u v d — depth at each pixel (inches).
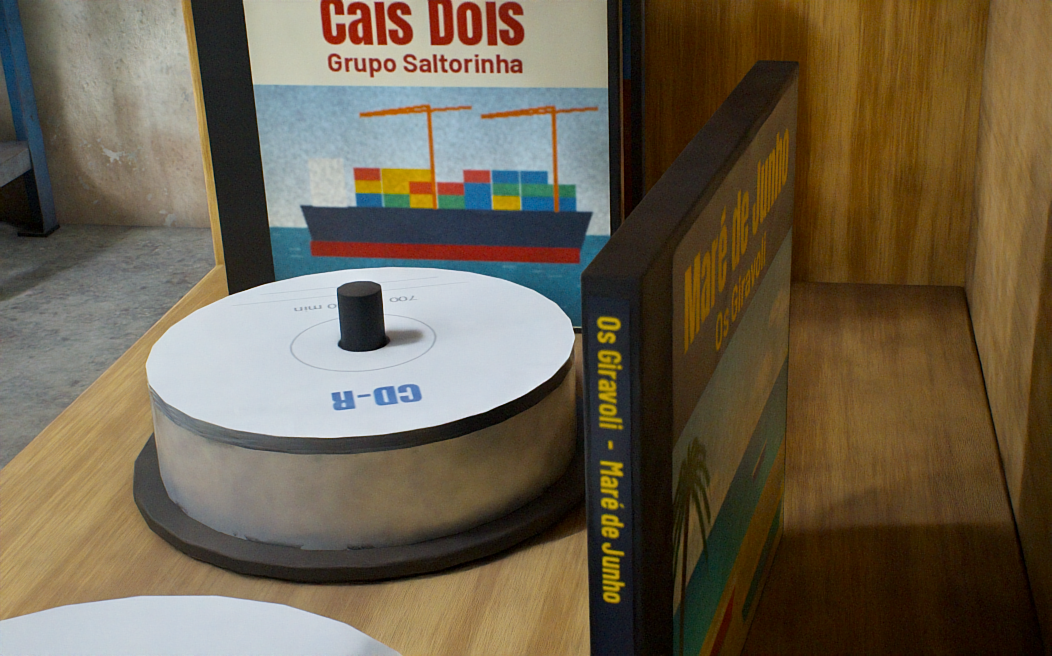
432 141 20.12
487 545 15.43
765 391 13.72
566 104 19.58
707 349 11.02
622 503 9.62
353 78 19.98
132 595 15.23
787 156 13.64
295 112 20.32
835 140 21.46
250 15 19.91
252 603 10.80
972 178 21.32
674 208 10.14
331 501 15.17
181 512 16.23
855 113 21.27
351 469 15.01
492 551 15.49
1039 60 15.63
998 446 17.54
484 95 19.74
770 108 12.60
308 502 15.19
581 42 19.23
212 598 10.89
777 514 15.13
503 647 14.12
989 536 15.61
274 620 10.59
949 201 21.51
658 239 9.60
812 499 16.41
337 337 17.19
